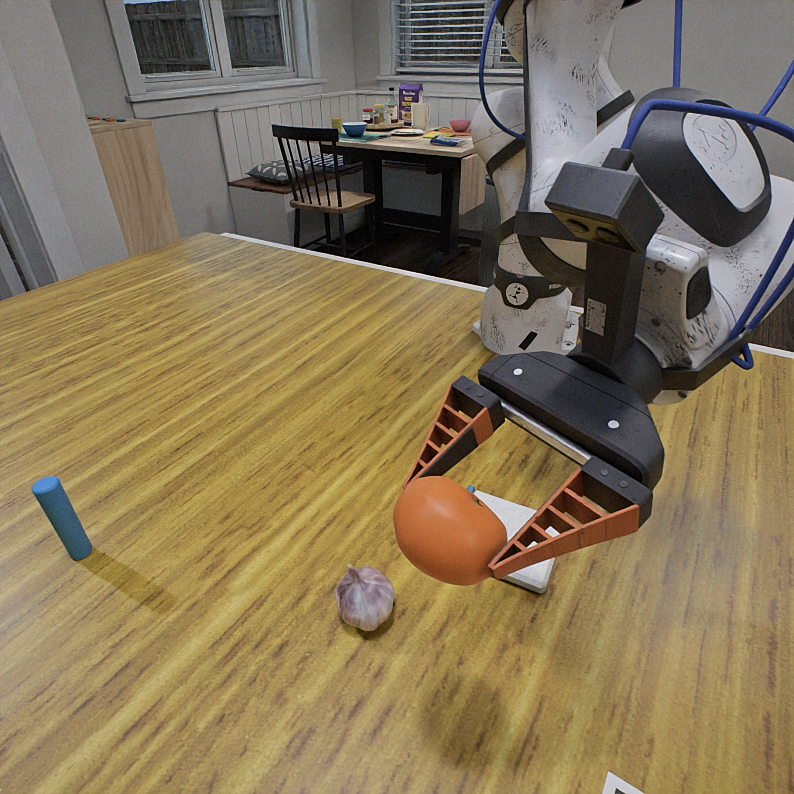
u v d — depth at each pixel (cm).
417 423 73.1
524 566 28.8
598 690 43.0
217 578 52.3
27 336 96.1
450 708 41.9
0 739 40.4
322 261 127.3
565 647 46.0
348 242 382.1
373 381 82.3
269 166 331.1
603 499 29.8
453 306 105.1
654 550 54.6
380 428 72.3
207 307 105.9
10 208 163.6
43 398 79.2
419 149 276.0
